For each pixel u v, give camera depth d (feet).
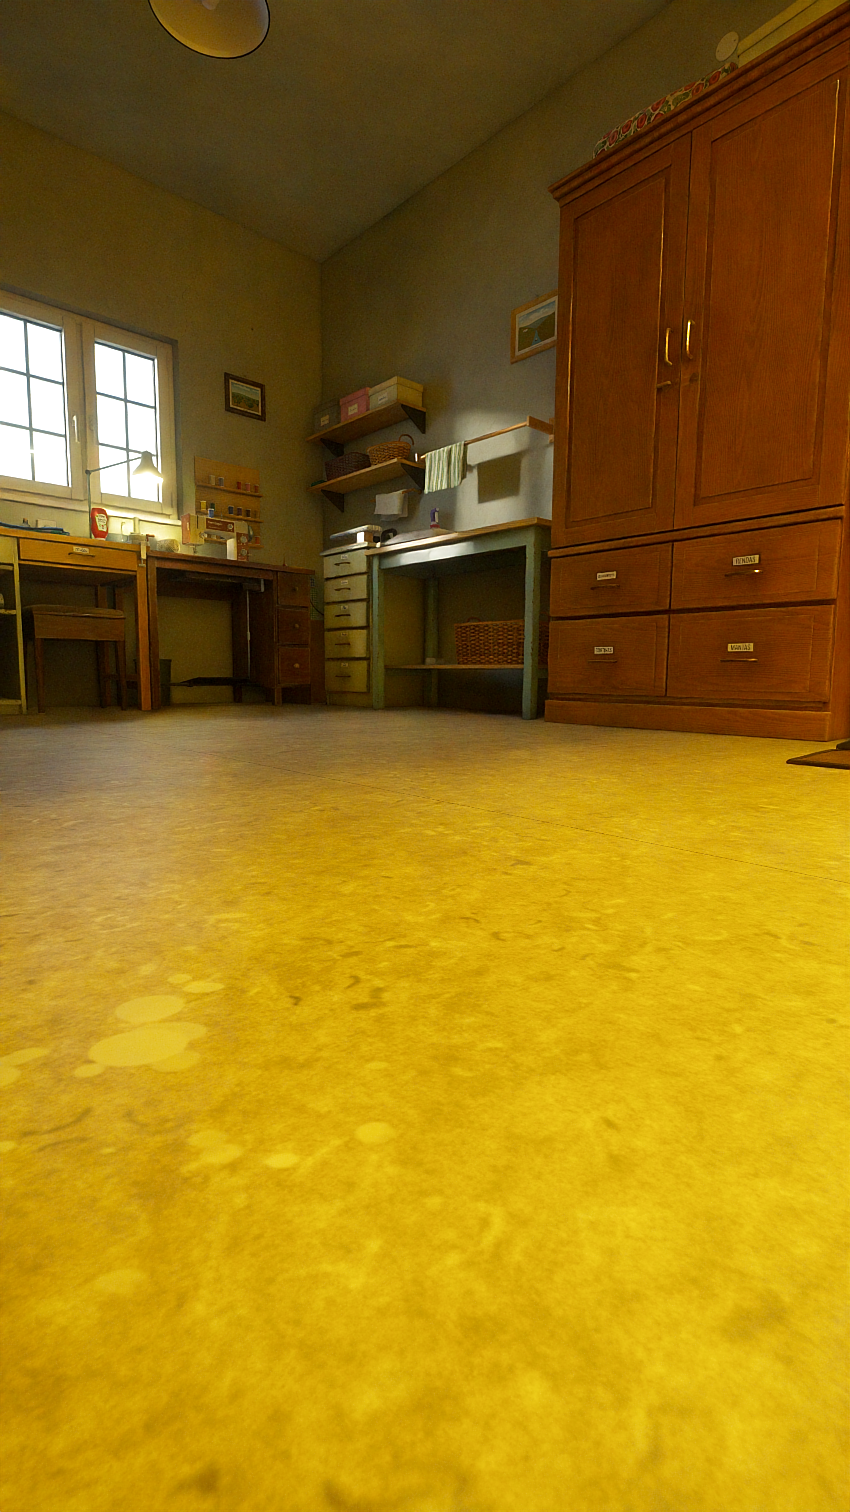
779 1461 0.556
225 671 13.865
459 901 1.913
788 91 6.421
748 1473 0.548
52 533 9.736
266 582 12.684
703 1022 1.258
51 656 11.730
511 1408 0.595
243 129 10.929
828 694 6.564
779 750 5.821
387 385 12.273
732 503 7.055
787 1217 0.807
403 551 11.097
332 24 9.144
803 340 6.481
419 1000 1.334
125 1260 0.741
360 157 11.504
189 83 10.080
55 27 9.218
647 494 7.730
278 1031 1.215
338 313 14.183
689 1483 0.541
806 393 6.494
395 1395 0.605
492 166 11.059
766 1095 1.041
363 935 1.661
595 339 8.066
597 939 1.647
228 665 13.897
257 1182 0.856
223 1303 0.692
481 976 1.441
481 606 11.894
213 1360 0.634
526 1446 0.566
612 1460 0.556
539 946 1.602
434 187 12.002
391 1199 0.830
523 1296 0.702
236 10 6.939
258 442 13.906
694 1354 0.644
